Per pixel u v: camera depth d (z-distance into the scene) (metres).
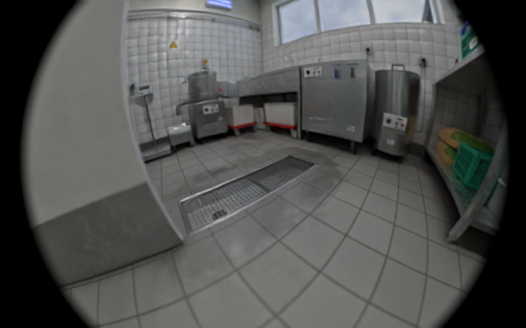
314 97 1.283
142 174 0.300
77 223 0.145
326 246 0.422
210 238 0.483
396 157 1.050
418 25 0.469
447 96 0.555
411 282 0.177
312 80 1.226
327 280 0.300
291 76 1.428
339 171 0.922
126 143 0.251
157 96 1.544
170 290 0.252
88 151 0.173
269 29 2.037
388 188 0.658
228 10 1.616
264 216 0.603
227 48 1.966
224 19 1.644
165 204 0.659
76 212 0.146
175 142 1.479
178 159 1.301
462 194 0.230
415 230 0.345
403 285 0.185
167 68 1.490
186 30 1.400
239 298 0.269
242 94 2.295
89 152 0.176
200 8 1.311
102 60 0.137
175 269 0.329
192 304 0.229
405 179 0.702
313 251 0.412
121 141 0.239
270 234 0.506
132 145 0.264
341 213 0.564
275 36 2.061
